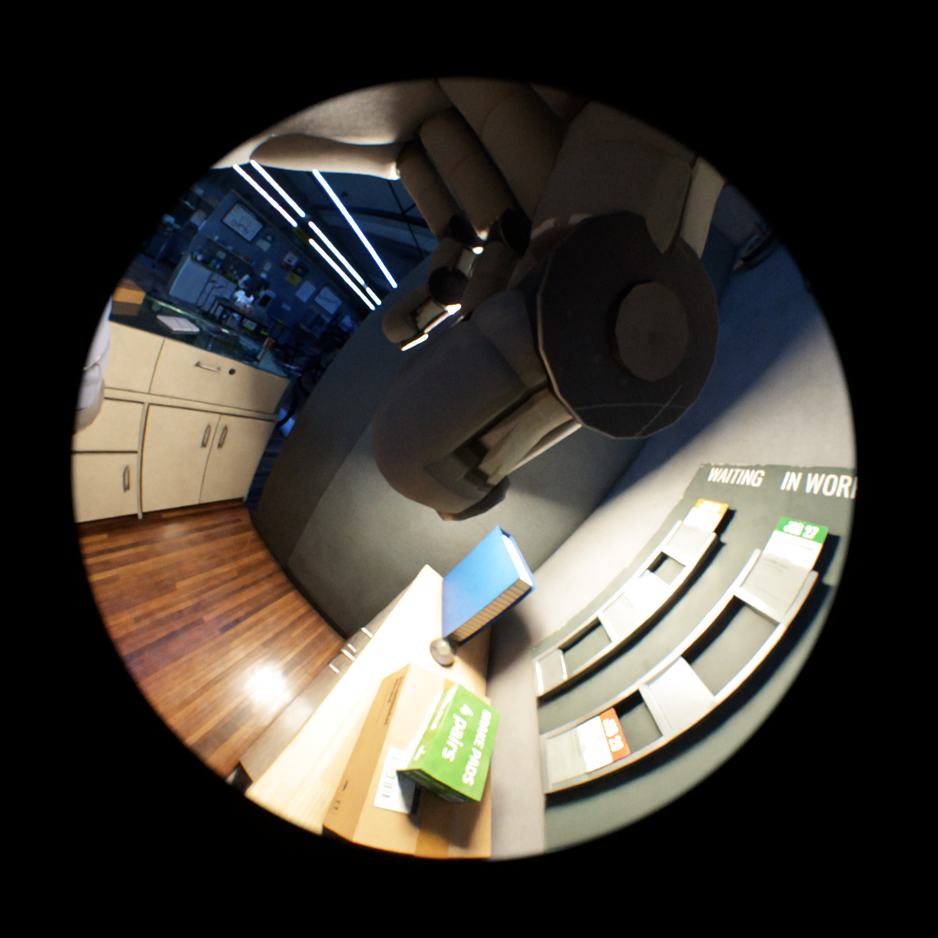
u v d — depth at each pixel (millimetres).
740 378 338
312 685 508
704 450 397
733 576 169
